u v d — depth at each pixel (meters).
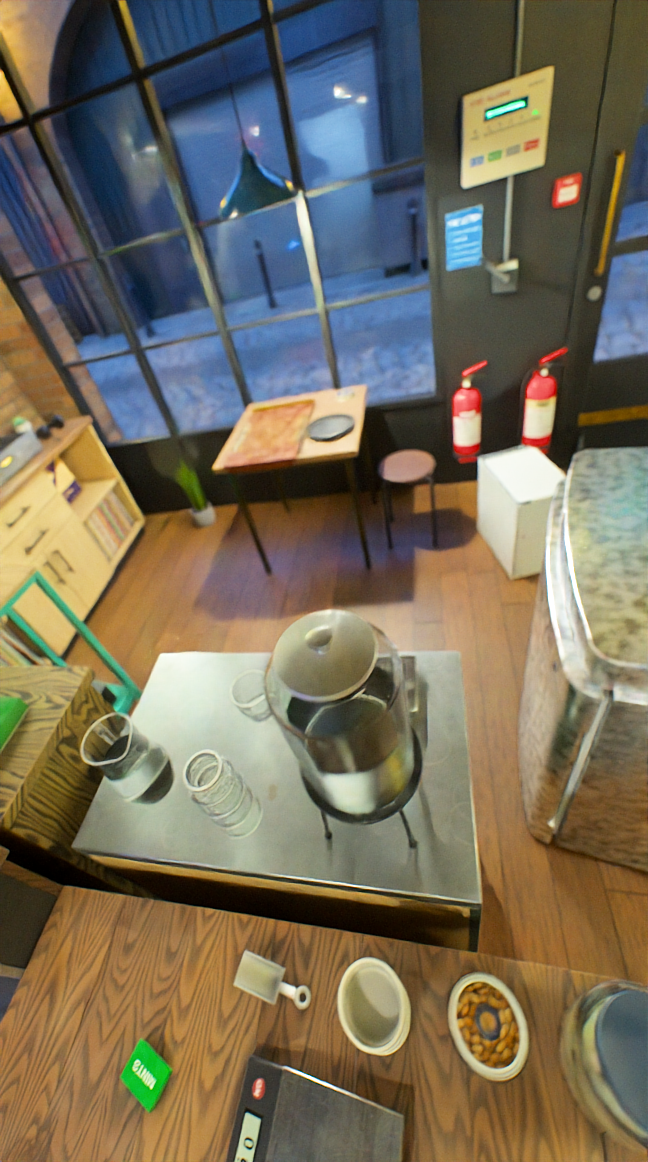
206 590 2.729
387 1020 0.566
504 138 1.753
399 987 0.560
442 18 1.640
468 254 2.086
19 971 0.765
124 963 0.745
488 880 1.405
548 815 1.279
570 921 1.296
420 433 2.735
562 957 1.248
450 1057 0.590
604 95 1.693
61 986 0.743
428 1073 0.585
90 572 2.717
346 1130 0.549
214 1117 0.602
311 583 2.562
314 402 2.443
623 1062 0.424
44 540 2.405
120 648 2.541
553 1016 0.595
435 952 0.665
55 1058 0.682
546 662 1.076
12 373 2.865
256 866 0.766
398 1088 0.582
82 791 1.016
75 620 1.784
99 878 1.054
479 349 2.355
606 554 0.981
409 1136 0.553
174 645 2.460
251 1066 0.615
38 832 0.902
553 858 1.407
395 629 2.194
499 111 1.707
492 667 1.927
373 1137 0.540
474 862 0.699
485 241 2.045
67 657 2.588
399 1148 0.530
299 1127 0.559
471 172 1.832
